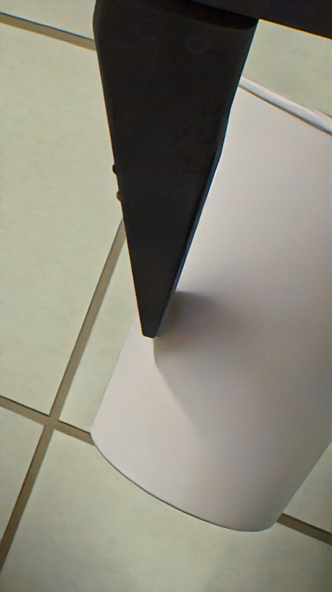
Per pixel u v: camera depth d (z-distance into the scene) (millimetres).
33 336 517
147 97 273
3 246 521
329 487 475
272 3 238
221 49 255
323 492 476
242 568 487
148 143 286
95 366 508
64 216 512
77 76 510
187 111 274
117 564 504
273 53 482
